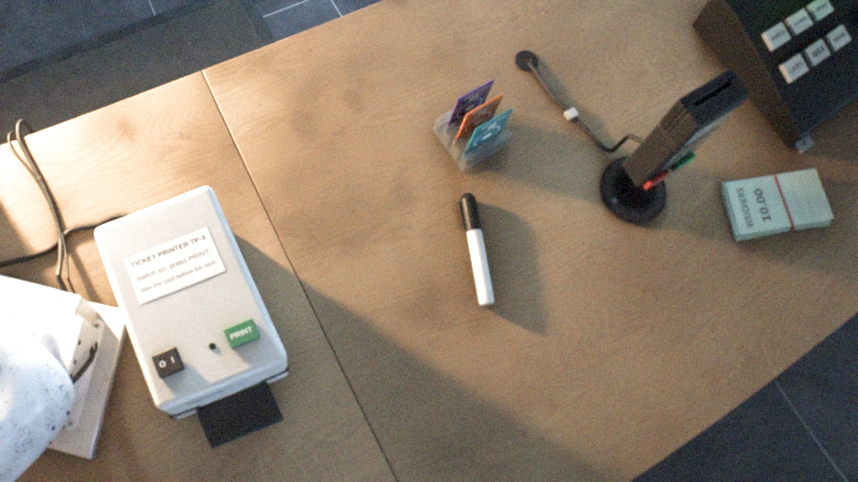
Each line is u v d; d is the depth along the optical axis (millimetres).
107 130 931
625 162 765
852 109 859
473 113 822
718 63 925
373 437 693
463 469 663
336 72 962
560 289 770
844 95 830
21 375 484
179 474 681
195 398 627
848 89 833
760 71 853
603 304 753
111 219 852
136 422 716
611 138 875
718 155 845
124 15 2212
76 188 885
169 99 953
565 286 771
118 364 755
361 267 807
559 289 770
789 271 742
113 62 2108
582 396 694
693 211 805
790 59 841
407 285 790
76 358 688
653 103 899
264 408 687
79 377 676
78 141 924
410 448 682
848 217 770
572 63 945
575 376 709
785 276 740
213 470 682
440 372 728
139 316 670
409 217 839
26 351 504
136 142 919
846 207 779
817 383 1410
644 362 707
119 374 748
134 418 718
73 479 679
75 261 829
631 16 982
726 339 707
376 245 821
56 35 2183
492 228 822
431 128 905
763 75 849
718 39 916
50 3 2256
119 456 694
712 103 641
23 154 916
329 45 988
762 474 1313
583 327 740
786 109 823
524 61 952
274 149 903
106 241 717
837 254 745
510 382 714
